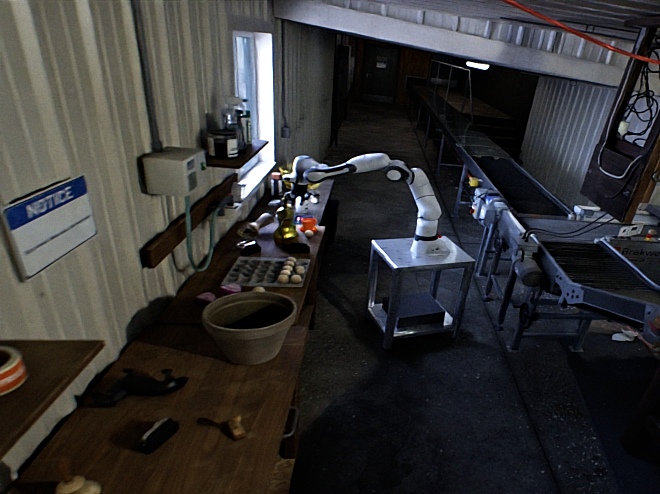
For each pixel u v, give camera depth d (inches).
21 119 38.73
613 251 112.21
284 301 61.07
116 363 55.59
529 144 323.70
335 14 123.29
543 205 144.71
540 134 304.23
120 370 54.60
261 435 48.49
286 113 151.57
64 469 37.56
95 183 50.11
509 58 136.21
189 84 72.63
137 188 59.35
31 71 39.26
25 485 40.29
